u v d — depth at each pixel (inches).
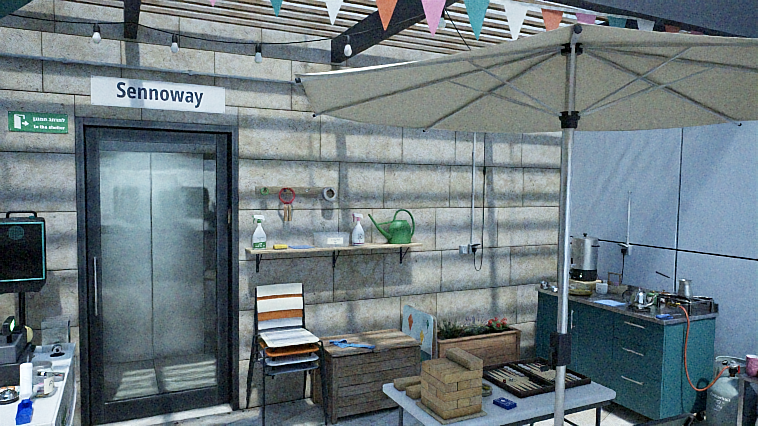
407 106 99.91
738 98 86.86
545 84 96.60
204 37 156.10
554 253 221.49
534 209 215.29
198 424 156.98
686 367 153.54
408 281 191.52
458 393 96.32
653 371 153.85
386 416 164.03
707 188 165.52
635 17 120.50
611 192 197.80
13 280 122.86
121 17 146.36
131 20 130.73
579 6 113.82
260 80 163.02
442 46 179.14
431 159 192.61
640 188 186.78
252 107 163.63
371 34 145.62
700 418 163.06
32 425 82.13
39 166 140.10
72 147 143.14
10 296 139.05
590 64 87.61
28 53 137.54
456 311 201.49
